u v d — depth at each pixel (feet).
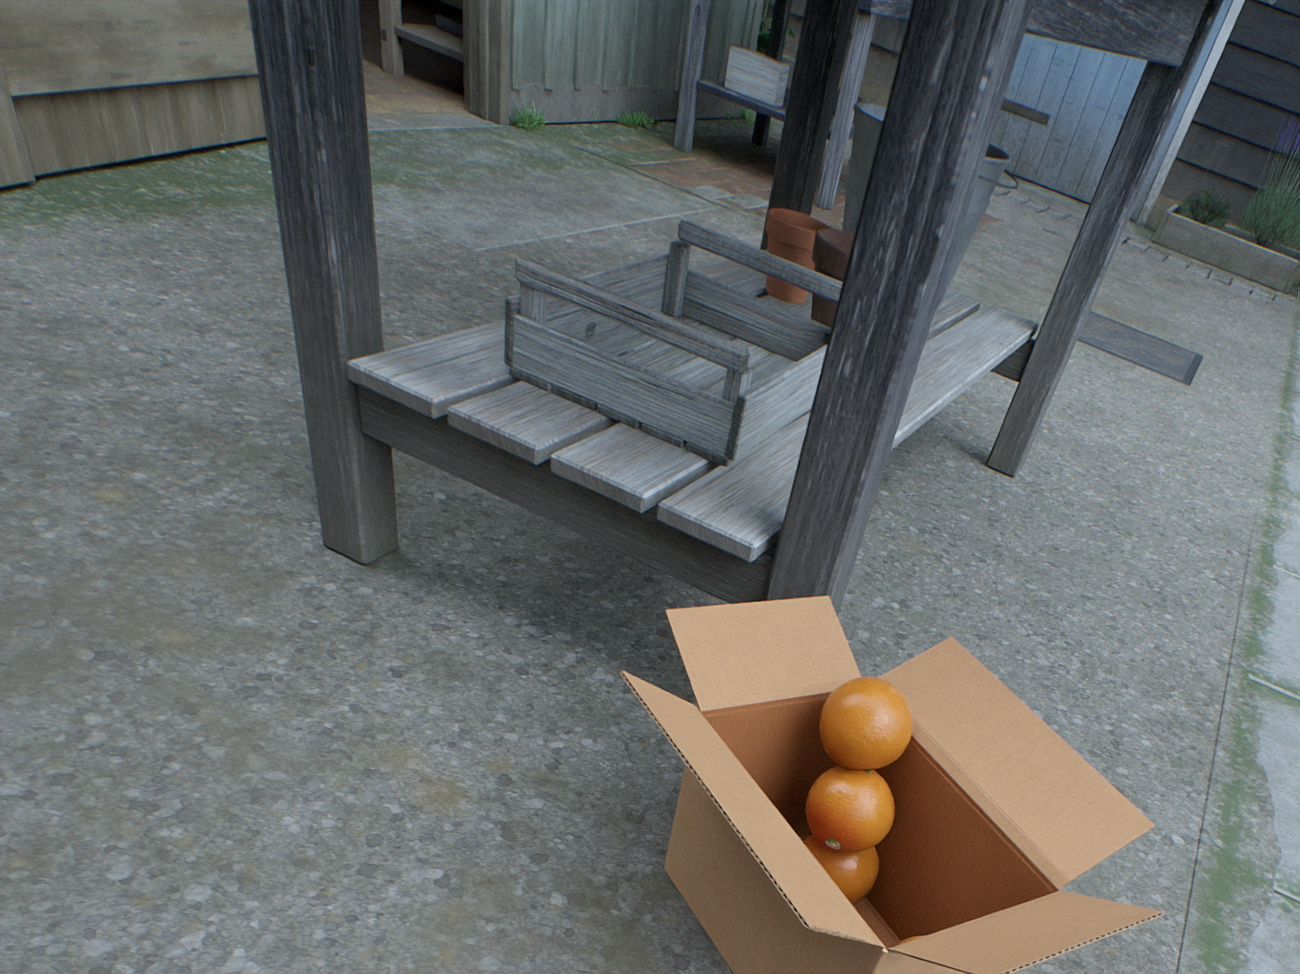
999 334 5.579
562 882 2.970
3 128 5.364
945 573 5.155
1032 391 6.022
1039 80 15.711
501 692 3.530
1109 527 6.231
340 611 3.621
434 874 2.865
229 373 4.691
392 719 3.284
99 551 3.508
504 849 3.003
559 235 7.644
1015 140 16.328
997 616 4.959
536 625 3.878
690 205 9.397
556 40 9.932
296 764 3.030
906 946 2.176
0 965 2.332
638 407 3.333
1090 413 7.909
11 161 5.467
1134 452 7.475
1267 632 5.688
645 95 11.613
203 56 6.505
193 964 2.464
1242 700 4.986
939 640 4.630
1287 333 12.720
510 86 9.636
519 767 3.278
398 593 3.792
